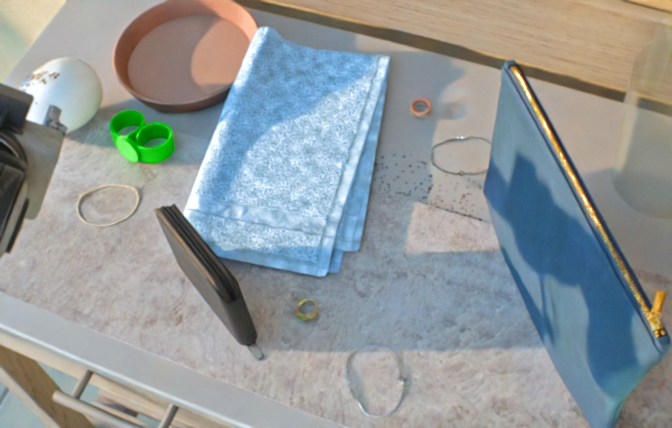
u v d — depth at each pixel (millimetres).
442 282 790
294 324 777
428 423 717
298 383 745
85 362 774
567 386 714
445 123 894
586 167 852
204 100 904
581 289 623
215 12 995
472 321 766
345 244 805
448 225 823
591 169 850
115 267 823
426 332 763
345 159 855
